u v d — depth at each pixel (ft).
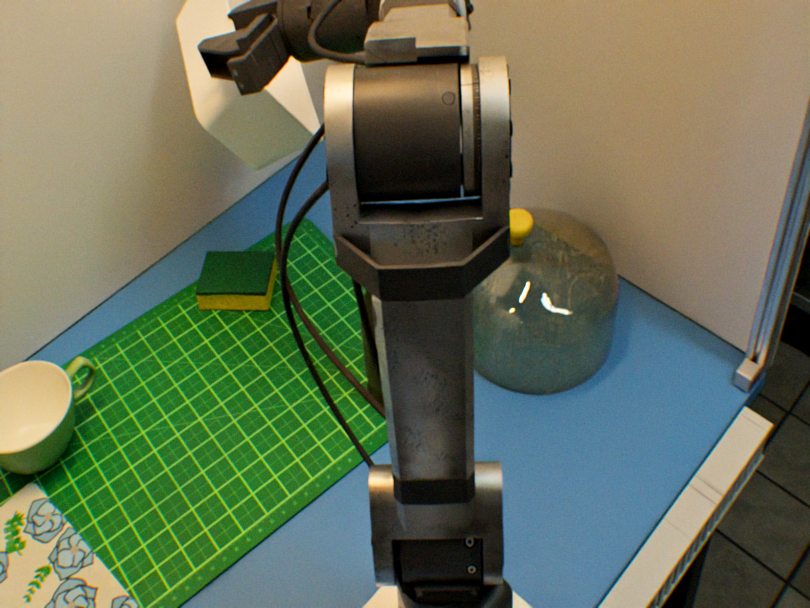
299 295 3.305
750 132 2.600
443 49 1.504
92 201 3.157
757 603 5.312
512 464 2.793
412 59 1.550
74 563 2.662
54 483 2.853
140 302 3.352
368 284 1.494
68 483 2.850
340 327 3.191
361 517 2.711
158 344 3.199
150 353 3.174
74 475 2.867
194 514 2.746
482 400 2.957
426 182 1.481
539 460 2.796
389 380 1.624
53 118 2.922
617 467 2.761
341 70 1.488
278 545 2.671
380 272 1.454
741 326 2.964
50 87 2.872
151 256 3.453
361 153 1.456
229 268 3.302
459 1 1.951
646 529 2.622
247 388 3.044
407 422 1.715
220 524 2.718
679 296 3.103
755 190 2.680
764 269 2.790
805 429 6.049
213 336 3.205
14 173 2.895
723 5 2.476
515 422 2.893
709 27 2.538
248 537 2.683
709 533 2.761
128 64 3.051
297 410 2.971
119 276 3.376
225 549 2.663
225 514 2.739
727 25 2.495
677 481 2.715
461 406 1.677
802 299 6.024
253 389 3.040
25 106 2.834
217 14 2.784
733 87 2.572
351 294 3.290
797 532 5.583
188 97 3.291
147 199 3.333
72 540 2.710
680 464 2.752
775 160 2.584
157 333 3.233
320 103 3.818
